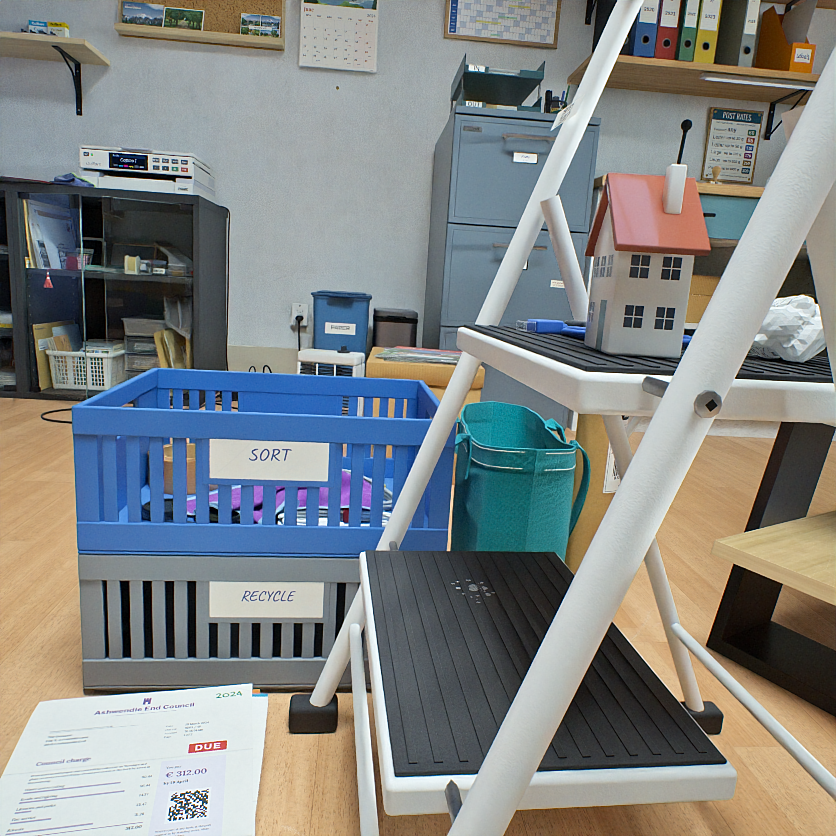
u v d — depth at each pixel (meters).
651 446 0.272
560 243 0.603
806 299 0.388
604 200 0.382
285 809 0.594
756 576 0.923
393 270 2.744
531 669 0.293
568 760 0.362
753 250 0.258
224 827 0.524
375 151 2.644
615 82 2.586
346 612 0.746
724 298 0.262
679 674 0.722
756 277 0.256
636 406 0.312
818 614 1.041
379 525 0.729
